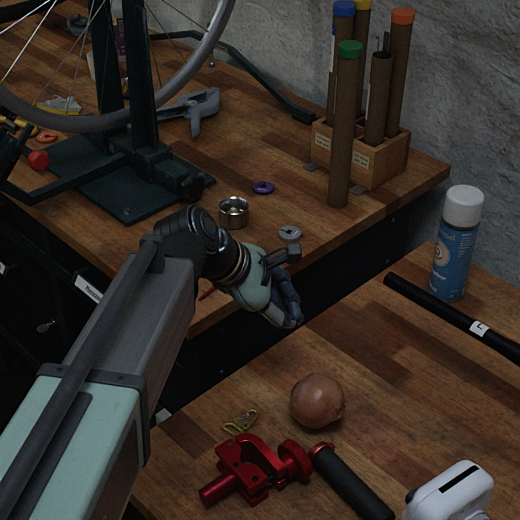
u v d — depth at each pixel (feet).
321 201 4.953
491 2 4.465
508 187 5.205
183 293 2.490
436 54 5.053
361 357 3.887
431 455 3.421
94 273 4.944
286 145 5.497
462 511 2.813
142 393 2.011
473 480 2.841
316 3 5.629
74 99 6.075
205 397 3.694
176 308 2.418
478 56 4.802
